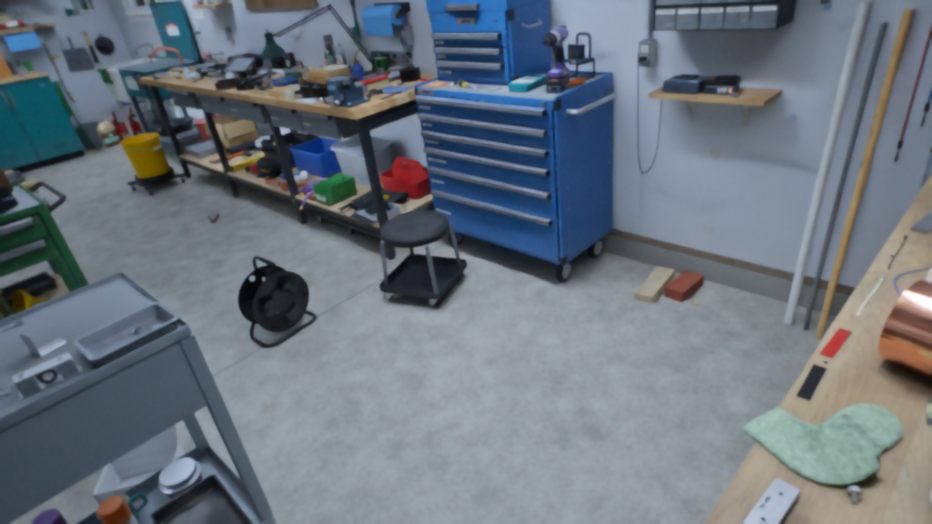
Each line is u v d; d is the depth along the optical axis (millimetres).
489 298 2873
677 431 1988
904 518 684
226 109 3978
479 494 1860
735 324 2458
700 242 2727
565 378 2290
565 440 2012
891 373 885
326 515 1864
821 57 2073
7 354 1324
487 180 2838
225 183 5005
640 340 2441
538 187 2639
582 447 1976
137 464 2094
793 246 2434
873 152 2013
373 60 3677
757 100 2116
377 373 2464
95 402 1219
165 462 2118
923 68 1896
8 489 1148
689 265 2805
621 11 2503
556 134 2452
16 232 2252
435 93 2863
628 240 2994
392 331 2725
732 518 707
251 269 3484
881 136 2053
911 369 863
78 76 6671
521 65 2664
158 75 4835
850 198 2206
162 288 3408
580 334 2527
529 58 2692
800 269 2302
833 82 2081
